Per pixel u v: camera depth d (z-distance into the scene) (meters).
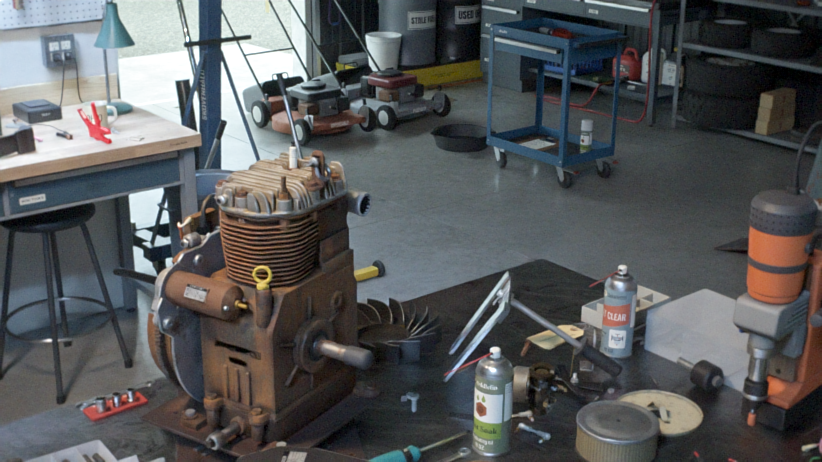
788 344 1.868
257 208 1.685
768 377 1.956
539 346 2.231
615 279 2.143
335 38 8.854
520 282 2.553
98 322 4.454
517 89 8.559
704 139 7.258
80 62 4.191
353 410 1.896
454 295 2.478
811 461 1.786
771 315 1.783
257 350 1.735
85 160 3.565
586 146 6.325
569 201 5.991
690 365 2.083
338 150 6.928
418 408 1.985
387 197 6.034
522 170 6.543
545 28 6.353
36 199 3.530
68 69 4.169
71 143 3.674
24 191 3.497
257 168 1.798
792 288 1.785
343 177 1.810
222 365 1.789
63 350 4.206
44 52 4.052
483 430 1.819
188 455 1.815
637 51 8.246
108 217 4.442
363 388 1.945
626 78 8.019
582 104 8.040
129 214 4.420
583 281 2.561
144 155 3.695
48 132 3.809
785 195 1.780
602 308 2.359
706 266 5.090
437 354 2.194
